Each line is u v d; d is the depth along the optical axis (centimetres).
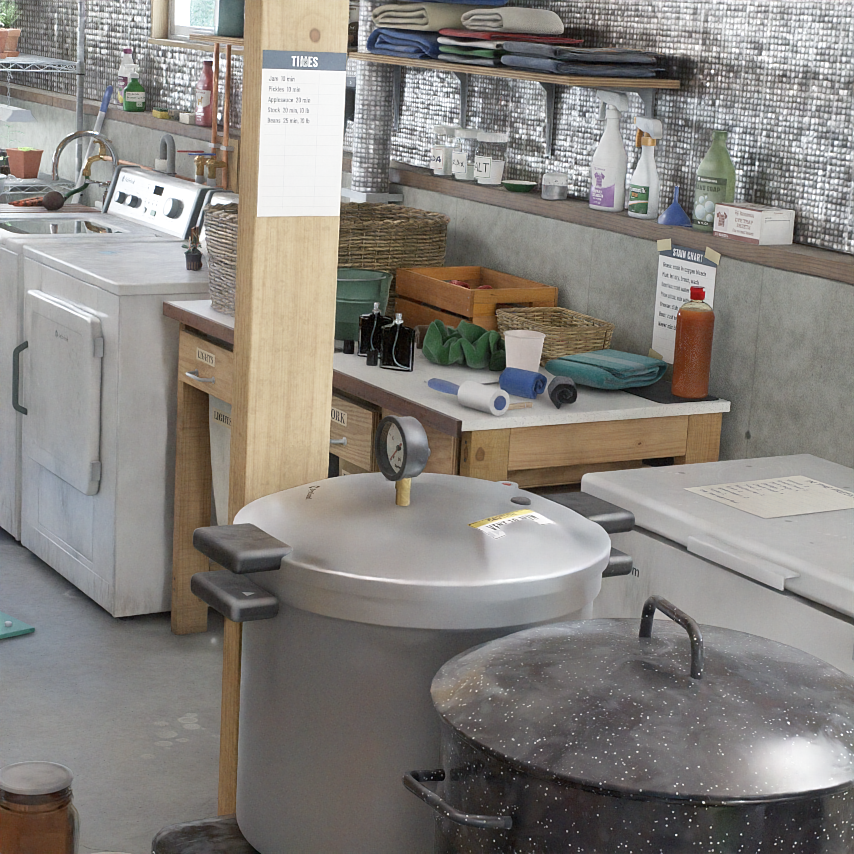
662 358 439.0
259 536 165.9
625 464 413.7
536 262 480.3
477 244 503.1
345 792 164.4
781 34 415.9
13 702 467.1
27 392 562.3
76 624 525.4
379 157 531.0
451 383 400.3
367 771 163.4
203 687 483.9
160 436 520.9
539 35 493.8
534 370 420.5
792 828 131.3
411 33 504.3
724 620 326.8
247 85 181.3
